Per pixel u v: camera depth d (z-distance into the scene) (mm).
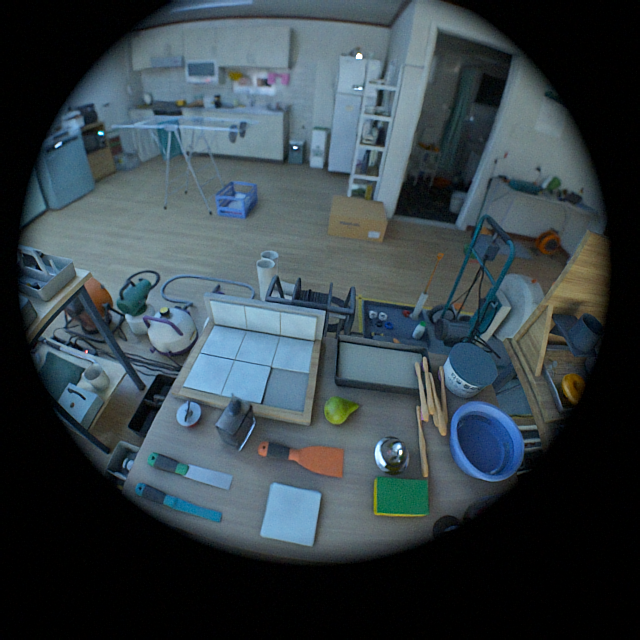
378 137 2801
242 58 3782
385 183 2938
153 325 1381
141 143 2512
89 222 2575
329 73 4042
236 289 1972
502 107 2338
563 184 2593
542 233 2773
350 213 2654
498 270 2488
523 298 1252
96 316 941
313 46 3829
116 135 4077
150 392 1209
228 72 4115
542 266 2636
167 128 2327
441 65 3728
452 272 2390
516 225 2988
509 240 1042
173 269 2091
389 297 2045
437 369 745
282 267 2235
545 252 2802
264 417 601
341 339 768
